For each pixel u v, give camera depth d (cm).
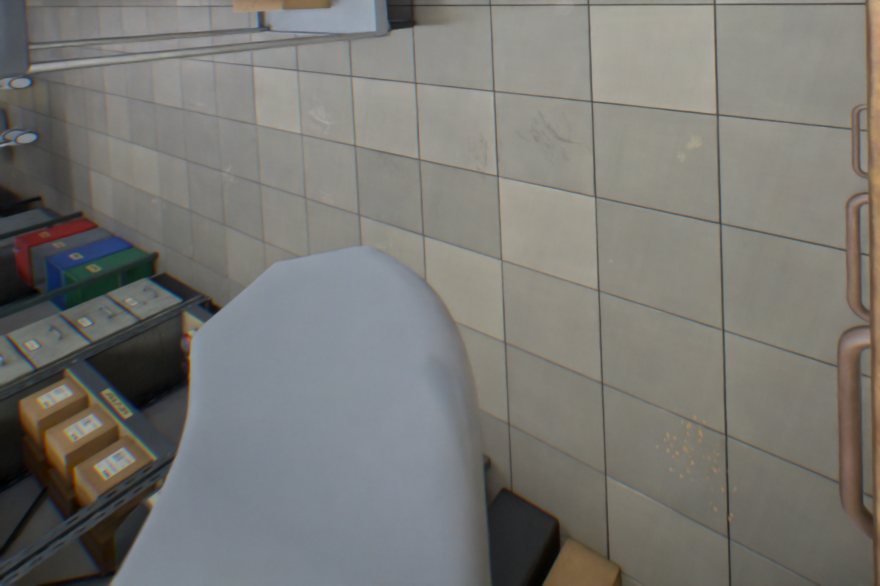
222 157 212.7
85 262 247.8
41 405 168.4
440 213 149.3
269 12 161.3
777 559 105.1
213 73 212.7
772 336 103.2
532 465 136.8
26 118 345.1
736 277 106.2
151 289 225.6
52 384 177.8
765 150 101.9
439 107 147.3
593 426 126.3
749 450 106.8
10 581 116.0
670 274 113.7
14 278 280.6
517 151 133.7
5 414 174.0
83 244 265.3
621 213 119.1
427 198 151.8
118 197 271.5
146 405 204.0
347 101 168.5
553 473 133.4
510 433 140.2
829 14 94.8
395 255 160.6
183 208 233.5
